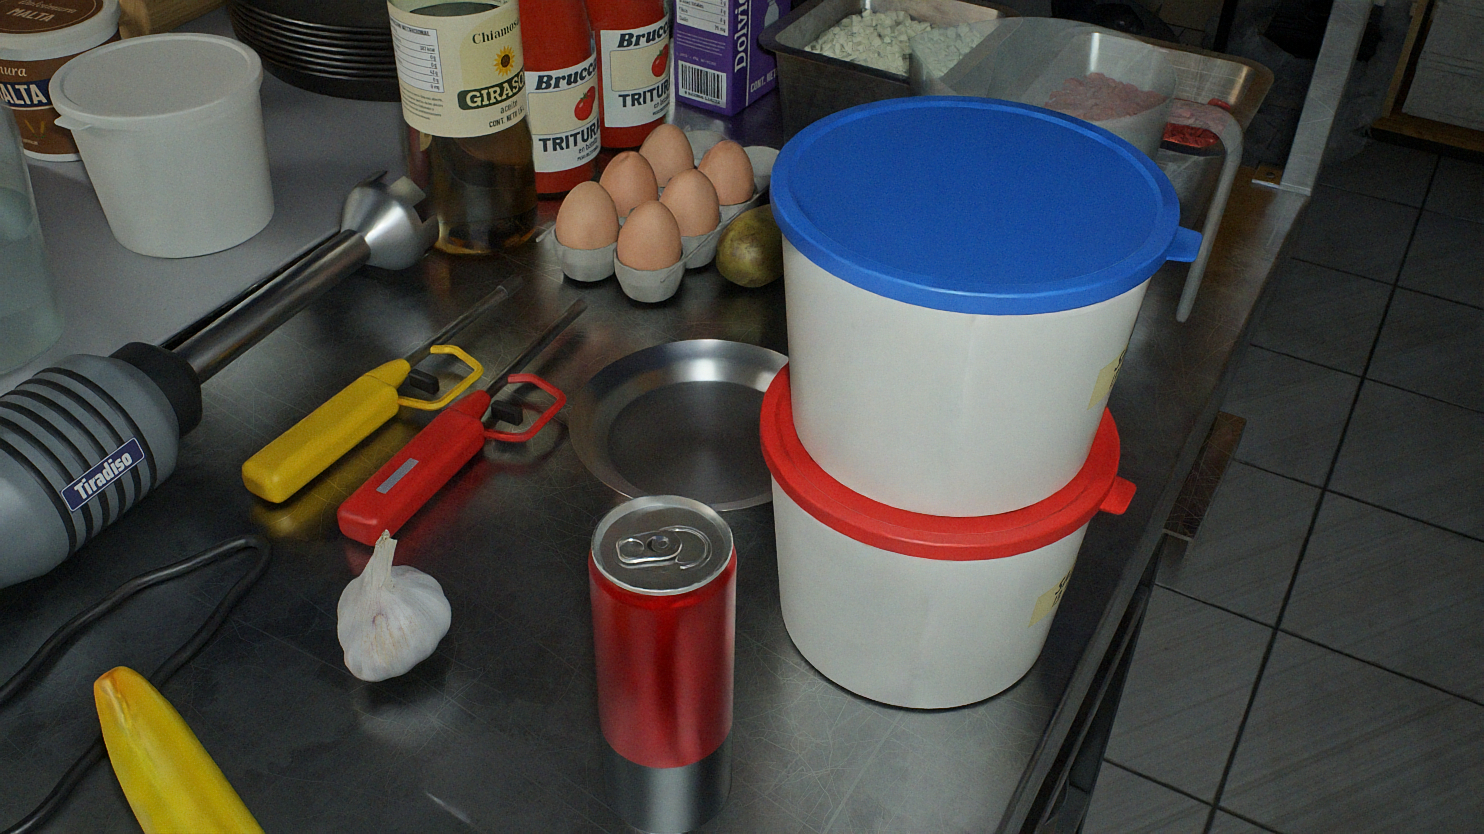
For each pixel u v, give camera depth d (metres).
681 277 0.922
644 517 0.538
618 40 1.033
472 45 0.869
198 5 1.248
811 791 0.619
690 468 0.790
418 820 0.604
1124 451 0.812
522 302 0.925
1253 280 0.962
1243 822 1.671
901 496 0.578
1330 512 2.116
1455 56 2.717
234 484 0.775
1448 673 1.865
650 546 0.525
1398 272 2.670
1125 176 0.569
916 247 0.522
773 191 0.551
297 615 0.698
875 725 0.649
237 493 0.770
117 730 0.555
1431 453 2.233
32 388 0.707
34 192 1.019
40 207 1.002
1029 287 0.498
